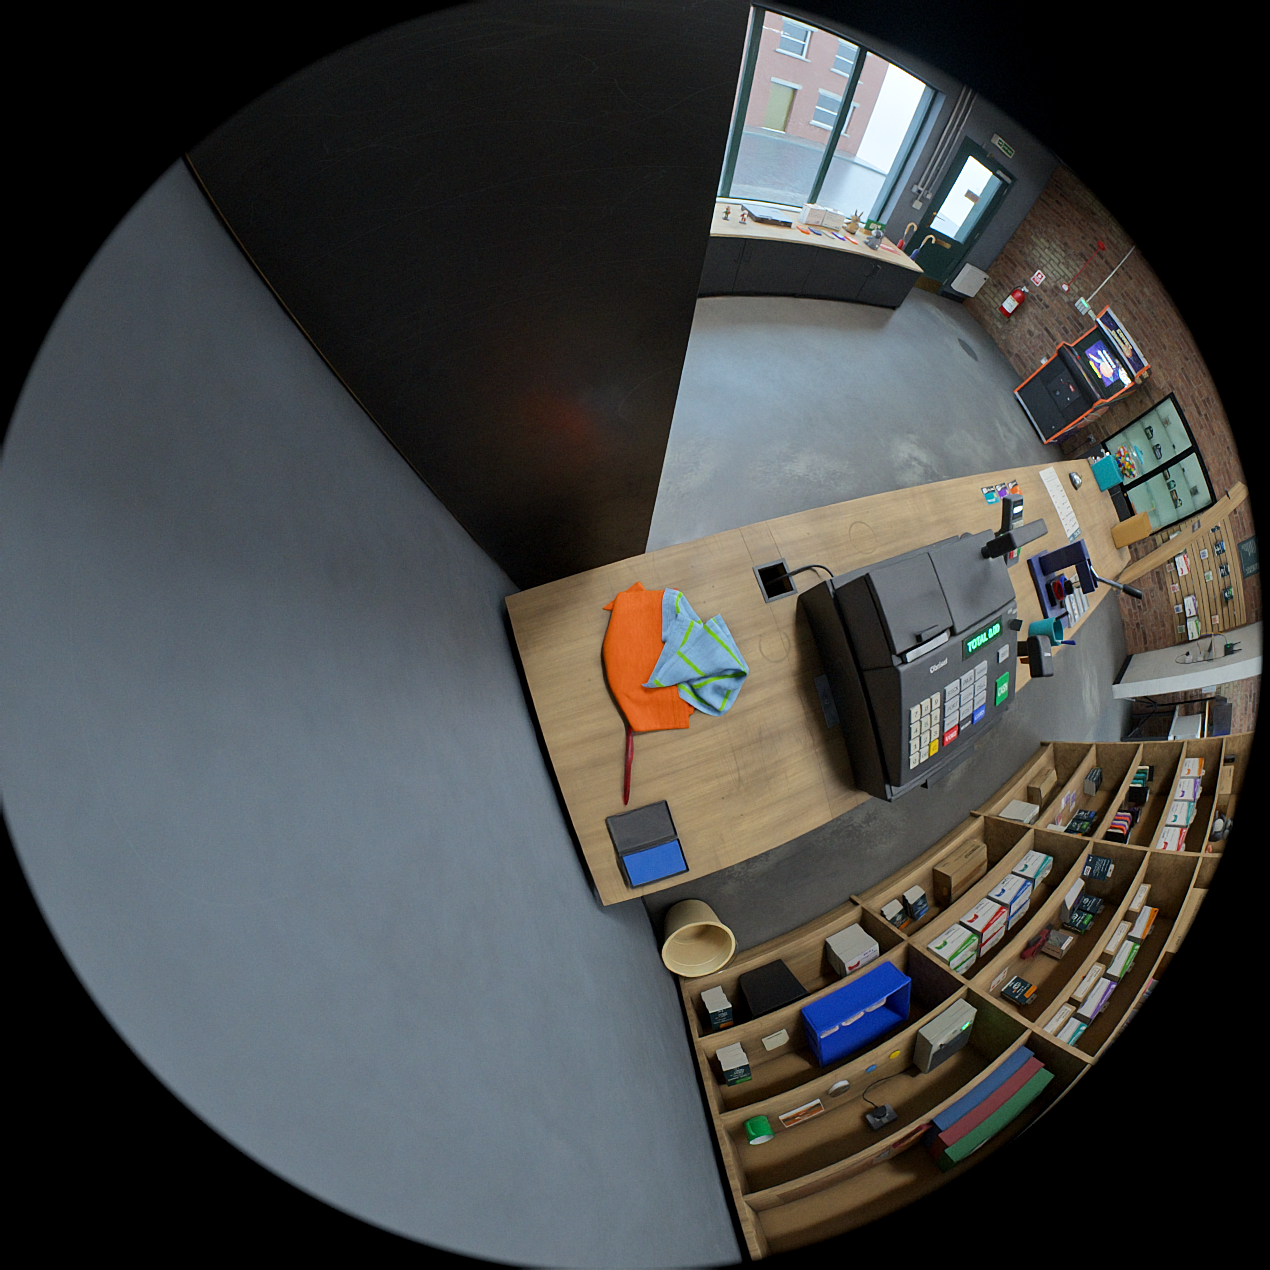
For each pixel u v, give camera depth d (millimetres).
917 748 489
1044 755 1380
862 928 1262
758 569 696
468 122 76
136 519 63
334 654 200
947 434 1854
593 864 608
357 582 247
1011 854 949
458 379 309
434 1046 115
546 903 395
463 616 483
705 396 1818
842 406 1840
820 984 1167
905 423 1845
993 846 1237
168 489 81
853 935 1194
